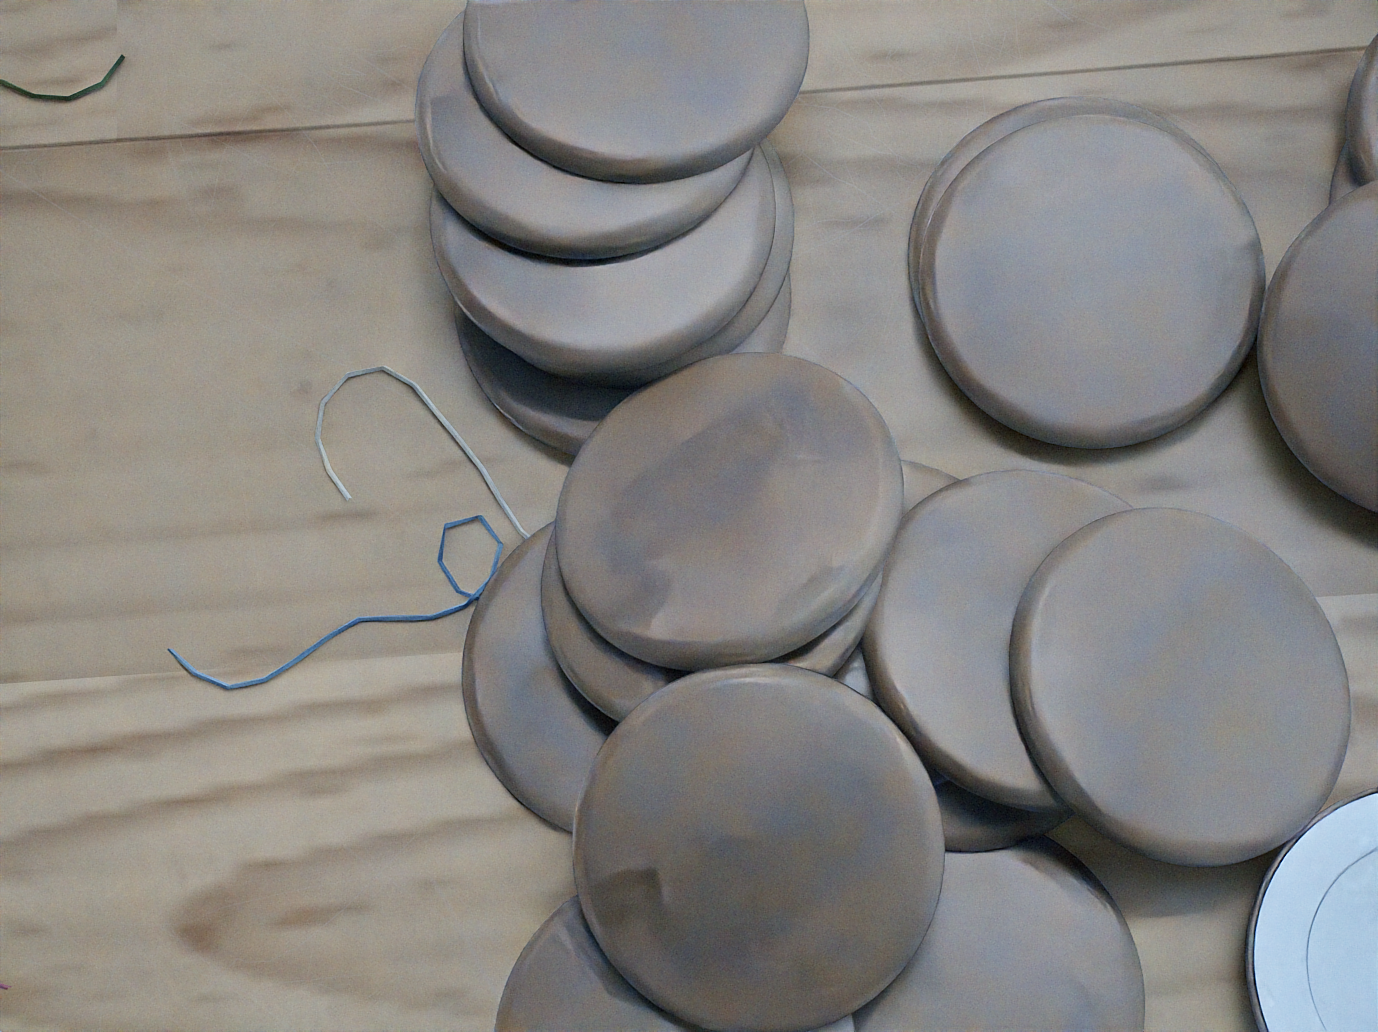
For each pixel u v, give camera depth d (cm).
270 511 42.4
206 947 40.5
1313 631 39.8
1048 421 41.2
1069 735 37.9
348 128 44.3
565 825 40.4
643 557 39.3
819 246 43.2
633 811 38.3
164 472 42.7
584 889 38.5
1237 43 43.8
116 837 41.1
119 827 41.1
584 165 40.2
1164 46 43.8
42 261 43.9
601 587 39.4
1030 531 39.9
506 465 42.4
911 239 42.8
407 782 41.1
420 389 42.7
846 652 38.8
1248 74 43.6
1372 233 40.3
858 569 38.3
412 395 42.9
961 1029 38.9
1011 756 38.4
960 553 39.6
